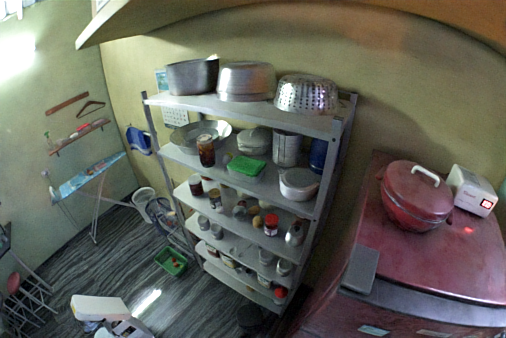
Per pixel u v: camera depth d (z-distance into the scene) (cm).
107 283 163.8
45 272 149.5
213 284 177.3
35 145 135.5
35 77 110.8
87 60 161.3
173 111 140.8
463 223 33.9
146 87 147.8
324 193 56.5
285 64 80.0
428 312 20.3
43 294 122.6
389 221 40.0
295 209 67.2
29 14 64.0
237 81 66.1
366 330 31.0
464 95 40.7
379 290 27.4
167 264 193.5
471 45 28.8
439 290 22.7
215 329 138.8
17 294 99.1
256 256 120.2
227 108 64.1
